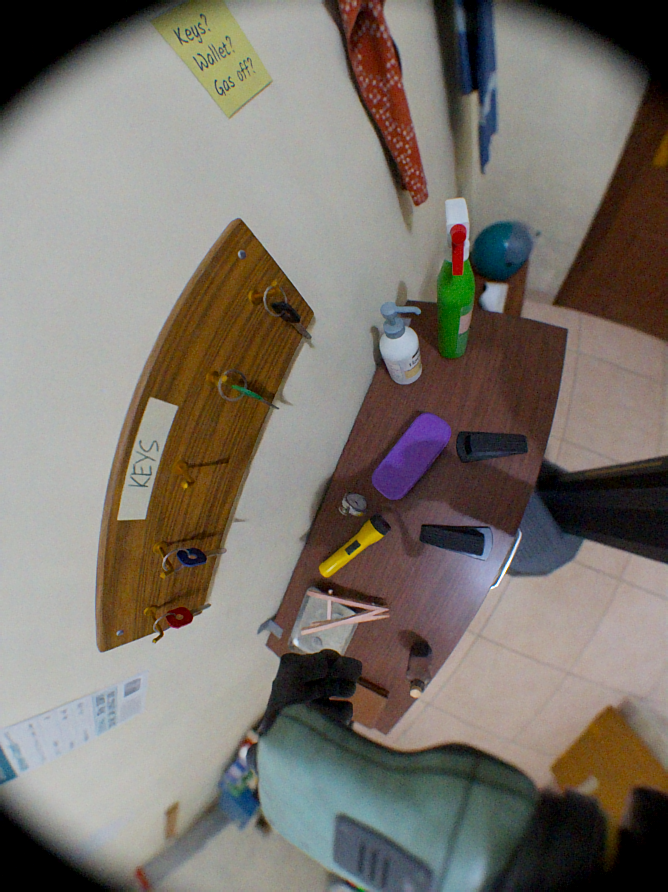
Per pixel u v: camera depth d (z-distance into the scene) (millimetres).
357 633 357
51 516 89
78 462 100
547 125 282
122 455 117
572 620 767
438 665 293
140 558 144
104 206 58
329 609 356
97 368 96
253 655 425
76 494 103
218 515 212
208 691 302
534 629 840
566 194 468
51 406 79
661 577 595
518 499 297
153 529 151
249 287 151
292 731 63
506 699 795
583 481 475
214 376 158
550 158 380
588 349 919
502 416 325
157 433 134
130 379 116
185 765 280
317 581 406
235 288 142
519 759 642
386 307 250
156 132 51
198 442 168
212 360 153
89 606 117
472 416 345
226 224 120
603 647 657
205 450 176
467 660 937
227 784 445
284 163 121
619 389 827
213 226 114
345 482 417
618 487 338
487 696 840
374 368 449
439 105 217
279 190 134
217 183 97
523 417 311
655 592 594
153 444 134
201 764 351
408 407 392
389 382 414
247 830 519
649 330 721
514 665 832
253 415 211
